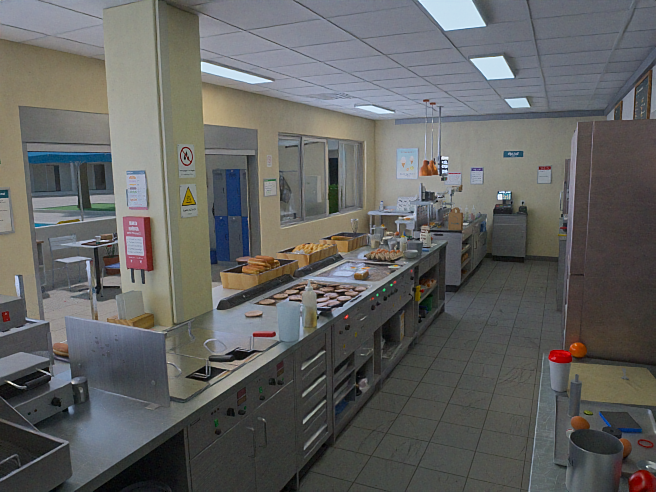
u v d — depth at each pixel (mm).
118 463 1564
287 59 4371
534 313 6103
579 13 3075
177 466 1922
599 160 2202
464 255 7593
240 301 3416
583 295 2311
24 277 3663
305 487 2843
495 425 3487
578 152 2232
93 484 1477
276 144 6856
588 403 1857
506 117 9232
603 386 2013
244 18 3133
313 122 7831
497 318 5936
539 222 9308
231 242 9215
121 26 2812
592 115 8635
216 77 5167
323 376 3056
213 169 9167
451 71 5032
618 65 4715
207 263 3254
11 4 2706
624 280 2229
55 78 3803
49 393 1808
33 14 2901
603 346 2305
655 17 3135
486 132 9466
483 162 9571
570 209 2774
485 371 4415
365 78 5390
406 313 4893
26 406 1726
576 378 1750
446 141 9803
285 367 2580
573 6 2937
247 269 4000
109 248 8836
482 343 5114
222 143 5778
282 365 2547
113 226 9141
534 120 9085
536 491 1371
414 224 7236
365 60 4465
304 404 2824
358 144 9874
